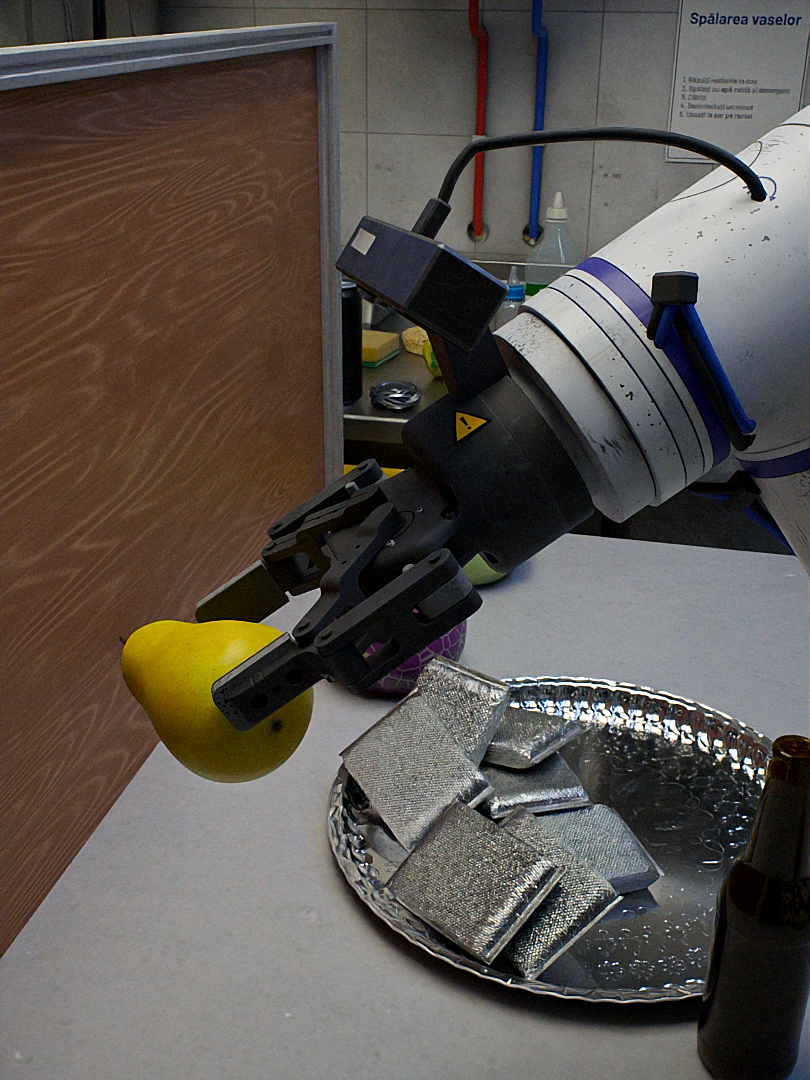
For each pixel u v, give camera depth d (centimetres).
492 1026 77.4
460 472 46.3
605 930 85.3
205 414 108.9
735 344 45.2
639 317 45.3
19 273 75.9
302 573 53.9
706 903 87.9
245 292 115.7
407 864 87.5
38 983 80.4
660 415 45.4
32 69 72.1
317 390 142.8
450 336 41.2
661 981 80.9
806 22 192.0
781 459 48.9
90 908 87.0
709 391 44.8
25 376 77.8
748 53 195.6
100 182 85.0
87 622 90.1
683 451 46.5
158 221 95.0
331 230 136.7
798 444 47.9
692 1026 77.5
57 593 85.0
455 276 40.6
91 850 92.8
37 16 174.3
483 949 79.6
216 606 53.1
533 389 47.4
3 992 79.7
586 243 213.8
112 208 87.2
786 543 55.6
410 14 204.8
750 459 50.5
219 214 107.3
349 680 43.9
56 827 88.6
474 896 82.4
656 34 197.8
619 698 111.1
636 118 203.6
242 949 83.4
